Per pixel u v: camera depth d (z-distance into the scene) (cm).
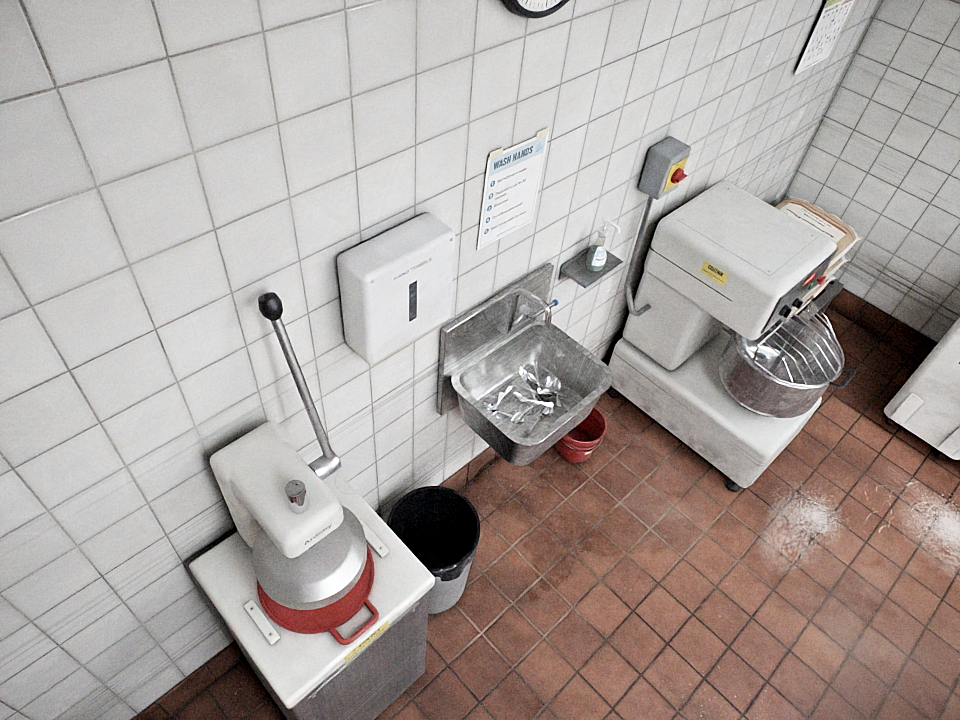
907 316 341.9
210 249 120.0
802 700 234.7
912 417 299.2
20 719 162.9
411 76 128.9
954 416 284.7
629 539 269.6
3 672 148.5
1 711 156.0
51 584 142.5
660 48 185.7
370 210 143.0
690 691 233.6
